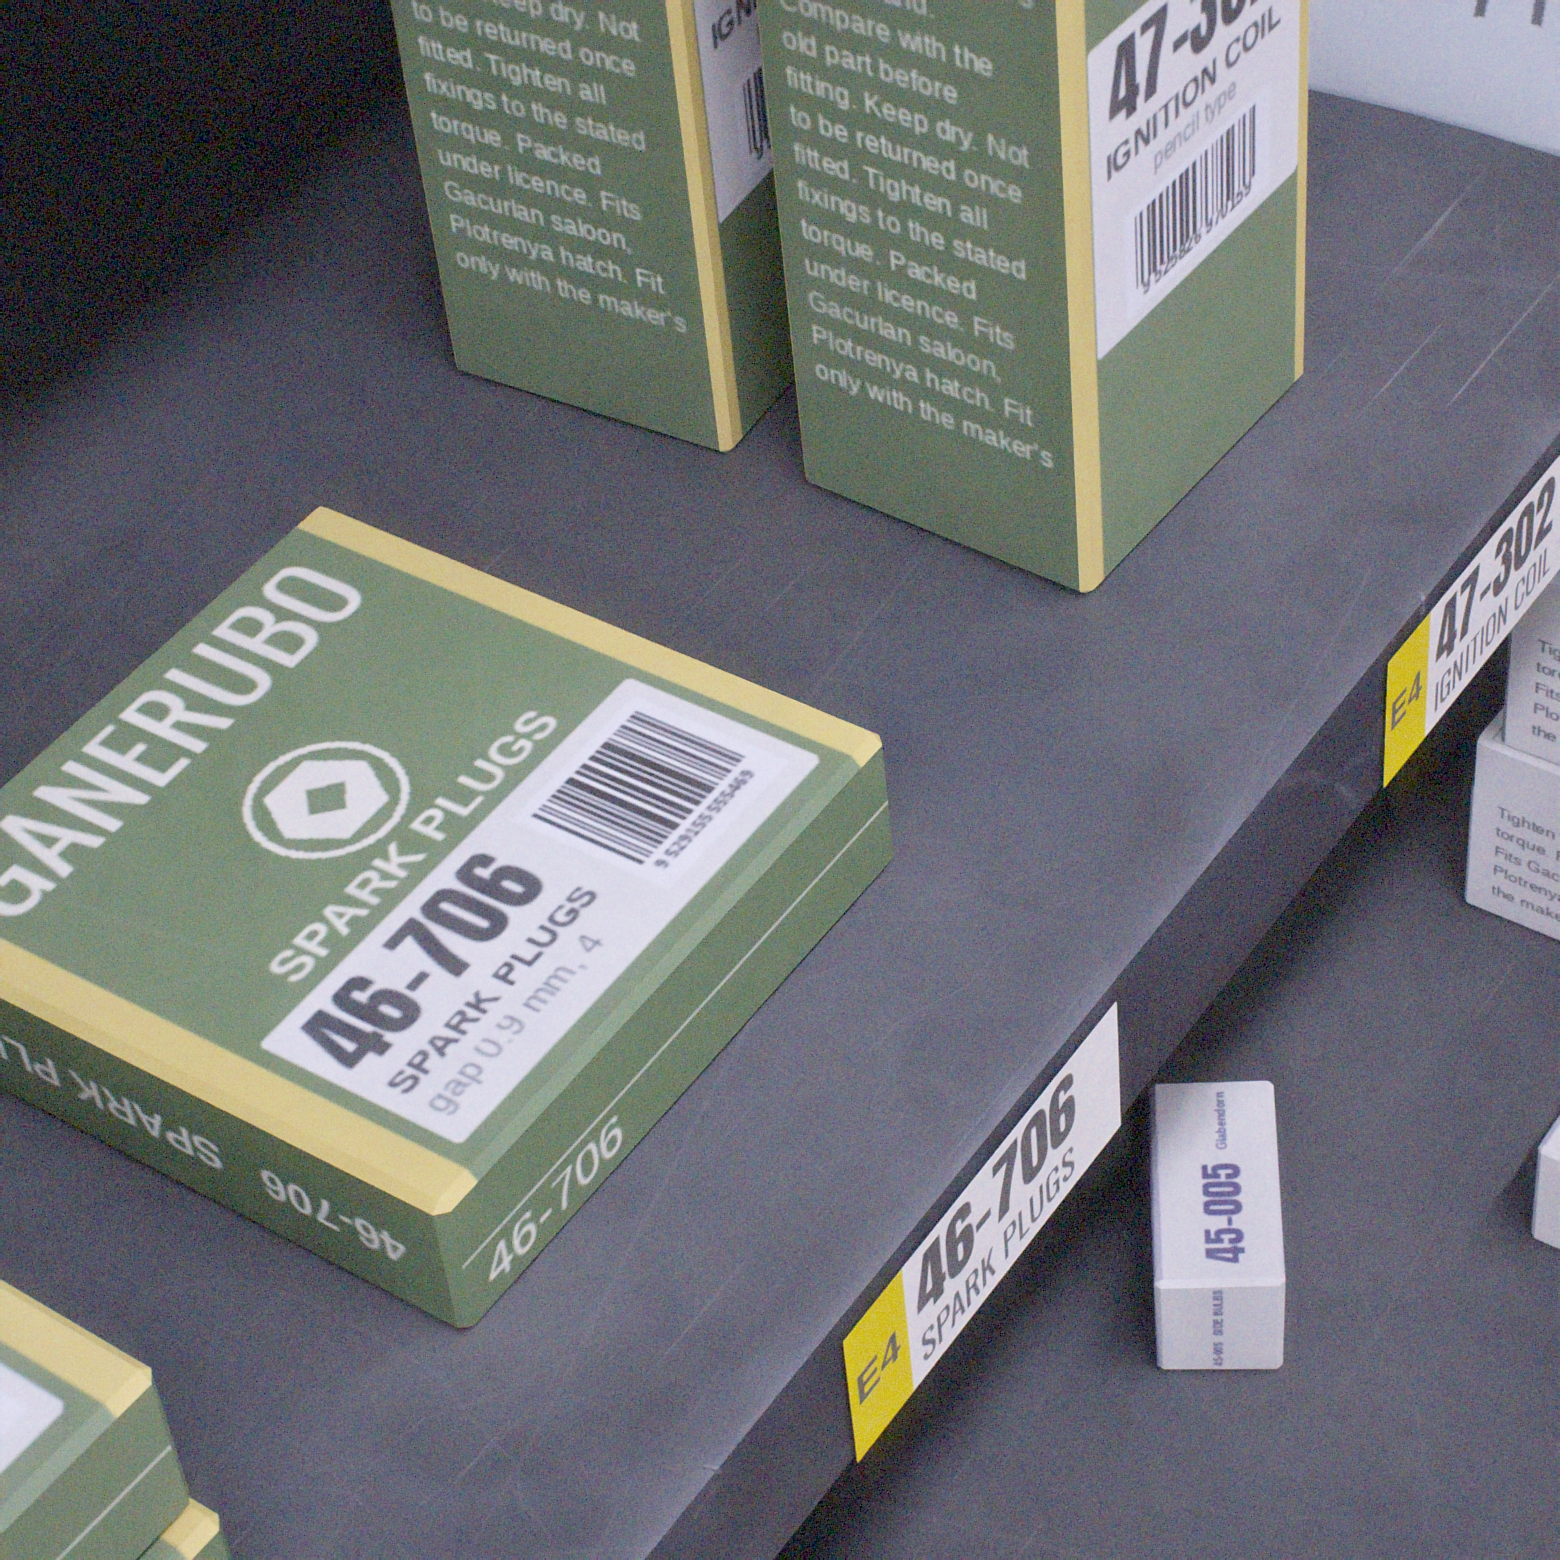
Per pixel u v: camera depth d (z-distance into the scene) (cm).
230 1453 43.8
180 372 58.7
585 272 55.0
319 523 52.1
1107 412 51.5
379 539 51.7
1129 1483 87.0
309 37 65.3
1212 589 53.2
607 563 54.6
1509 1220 91.6
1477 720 104.1
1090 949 48.4
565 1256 45.5
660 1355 44.3
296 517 56.0
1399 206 59.3
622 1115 45.9
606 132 52.9
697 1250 45.4
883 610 53.4
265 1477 43.5
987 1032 47.6
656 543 54.9
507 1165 44.0
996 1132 46.5
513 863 47.0
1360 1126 94.0
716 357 54.9
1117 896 49.1
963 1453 87.9
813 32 49.5
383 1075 44.7
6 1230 46.5
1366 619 52.5
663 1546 42.6
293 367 58.6
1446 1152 93.2
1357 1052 95.8
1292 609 52.8
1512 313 57.1
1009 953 48.5
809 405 54.3
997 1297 91.1
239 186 62.2
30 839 48.1
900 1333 46.0
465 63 53.5
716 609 53.7
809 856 47.6
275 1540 42.9
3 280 60.9
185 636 50.6
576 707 49.0
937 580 53.8
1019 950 48.5
